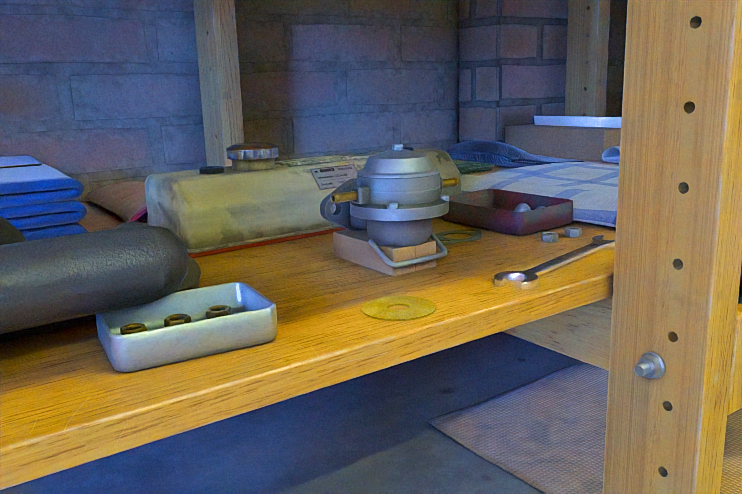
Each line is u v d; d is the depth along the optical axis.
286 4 1.106
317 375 0.345
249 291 0.398
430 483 0.865
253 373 0.326
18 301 0.314
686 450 0.442
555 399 1.075
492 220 0.614
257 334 0.358
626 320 0.465
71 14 0.929
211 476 0.896
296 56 1.132
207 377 0.323
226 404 0.318
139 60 0.988
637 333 0.459
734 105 0.391
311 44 1.145
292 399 1.110
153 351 0.332
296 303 0.430
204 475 0.898
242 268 0.518
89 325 0.401
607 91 1.615
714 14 0.385
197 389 0.311
